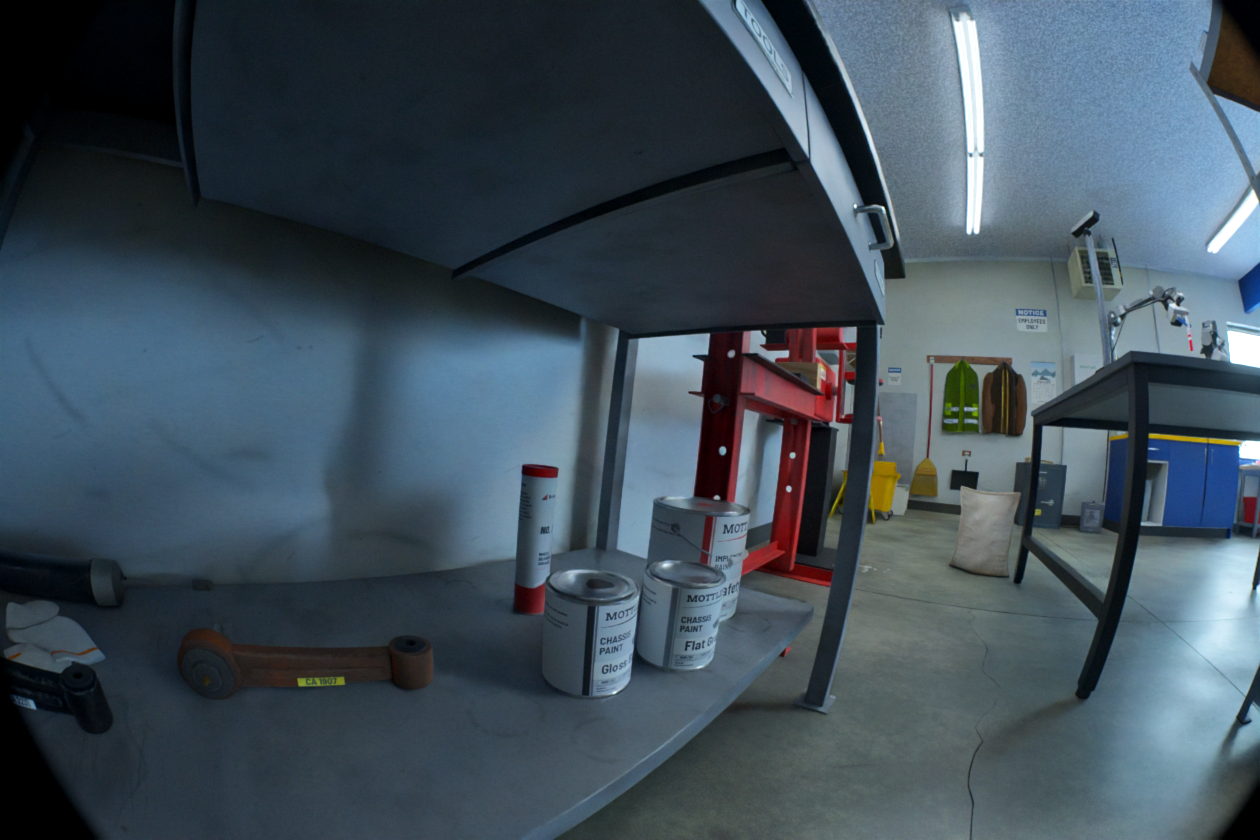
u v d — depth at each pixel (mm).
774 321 744
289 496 501
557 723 332
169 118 184
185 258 320
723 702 415
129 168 180
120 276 225
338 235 531
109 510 228
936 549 1977
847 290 543
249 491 444
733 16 174
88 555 178
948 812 307
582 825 344
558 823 210
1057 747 345
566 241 495
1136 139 1040
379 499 634
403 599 527
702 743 539
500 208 411
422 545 702
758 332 1857
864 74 1719
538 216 430
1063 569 781
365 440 612
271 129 207
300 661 254
